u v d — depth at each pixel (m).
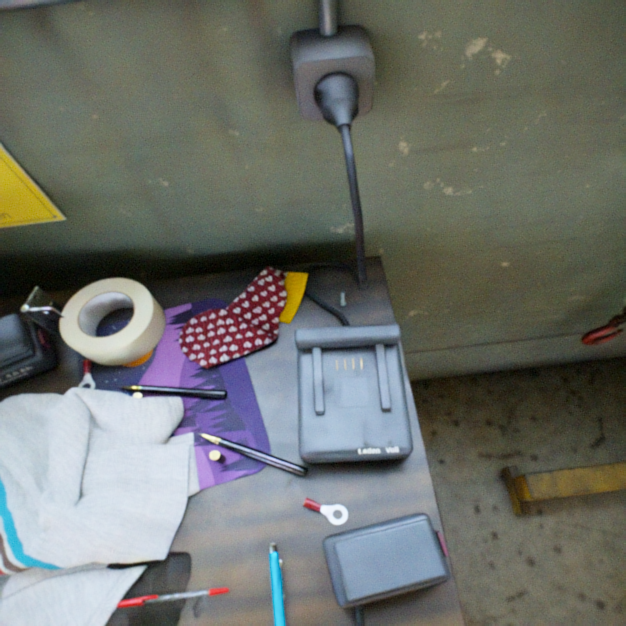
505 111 0.561
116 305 0.697
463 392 1.508
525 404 1.478
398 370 0.584
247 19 0.430
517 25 0.462
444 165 0.636
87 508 0.533
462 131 0.583
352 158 0.407
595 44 0.489
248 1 0.416
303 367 0.591
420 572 0.465
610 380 1.502
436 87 0.520
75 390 0.596
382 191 0.672
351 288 0.707
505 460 1.394
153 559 0.518
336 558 0.485
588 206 0.755
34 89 0.470
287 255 0.796
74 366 0.664
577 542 1.273
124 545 0.511
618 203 0.755
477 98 0.539
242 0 0.414
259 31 0.442
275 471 0.577
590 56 0.502
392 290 0.950
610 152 0.644
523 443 1.417
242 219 0.697
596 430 1.425
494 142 0.606
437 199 0.701
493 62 0.498
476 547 1.281
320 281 0.716
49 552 0.504
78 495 0.544
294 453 0.587
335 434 0.546
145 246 0.731
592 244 0.865
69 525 0.502
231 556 0.531
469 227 0.775
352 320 0.679
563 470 1.214
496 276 0.941
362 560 0.474
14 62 0.441
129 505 0.531
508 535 1.291
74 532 0.502
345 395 0.568
